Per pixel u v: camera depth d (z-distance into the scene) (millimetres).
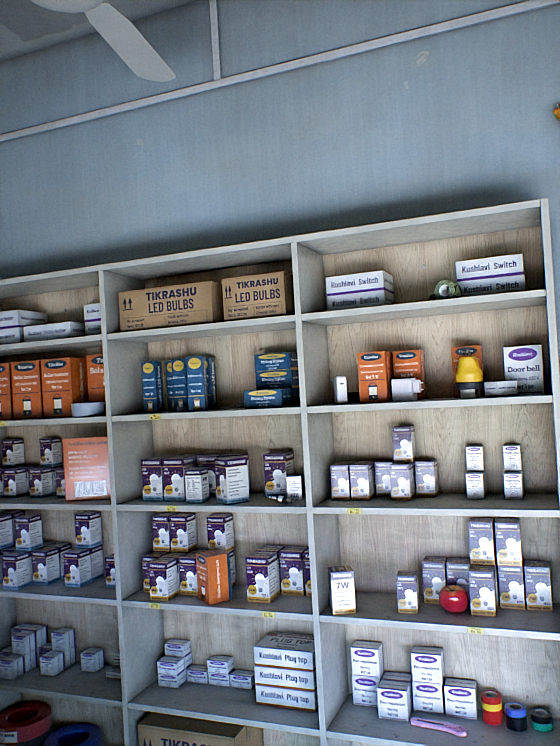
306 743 2113
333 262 2063
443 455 1945
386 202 2015
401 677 1958
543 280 1840
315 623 1849
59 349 2384
